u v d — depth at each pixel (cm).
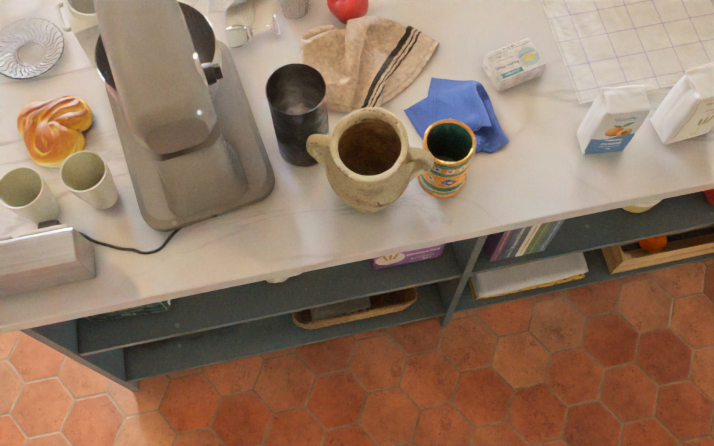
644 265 210.2
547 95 144.8
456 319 221.3
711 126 138.2
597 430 209.3
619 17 151.6
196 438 208.6
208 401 212.4
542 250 175.7
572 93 145.0
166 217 131.2
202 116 106.1
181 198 125.9
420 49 148.2
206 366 216.1
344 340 219.0
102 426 209.8
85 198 128.2
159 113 103.6
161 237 133.9
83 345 168.0
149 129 104.1
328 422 210.2
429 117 142.3
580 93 144.9
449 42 149.5
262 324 206.5
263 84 145.8
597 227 178.6
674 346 218.2
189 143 110.7
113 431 209.3
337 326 206.3
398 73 146.3
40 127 136.7
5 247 121.9
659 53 148.3
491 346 218.3
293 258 132.3
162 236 133.9
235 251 132.8
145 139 105.6
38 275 124.4
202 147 113.9
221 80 141.7
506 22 151.3
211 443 208.1
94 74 146.7
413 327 220.4
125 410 211.5
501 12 152.2
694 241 215.0
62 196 136.9
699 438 208.5
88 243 130.1
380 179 117.7
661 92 145.1
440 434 209.0
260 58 148.1
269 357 217.1
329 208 135.9
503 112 143.4
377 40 148.0
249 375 215.2
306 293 172.5
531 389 213.6
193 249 133.0
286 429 209.5
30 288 128.9
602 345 218.4
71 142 136.7
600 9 152.3
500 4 152.9
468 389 213.6
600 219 179.3
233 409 211.6
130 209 135.9
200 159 116.4
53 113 138.3
